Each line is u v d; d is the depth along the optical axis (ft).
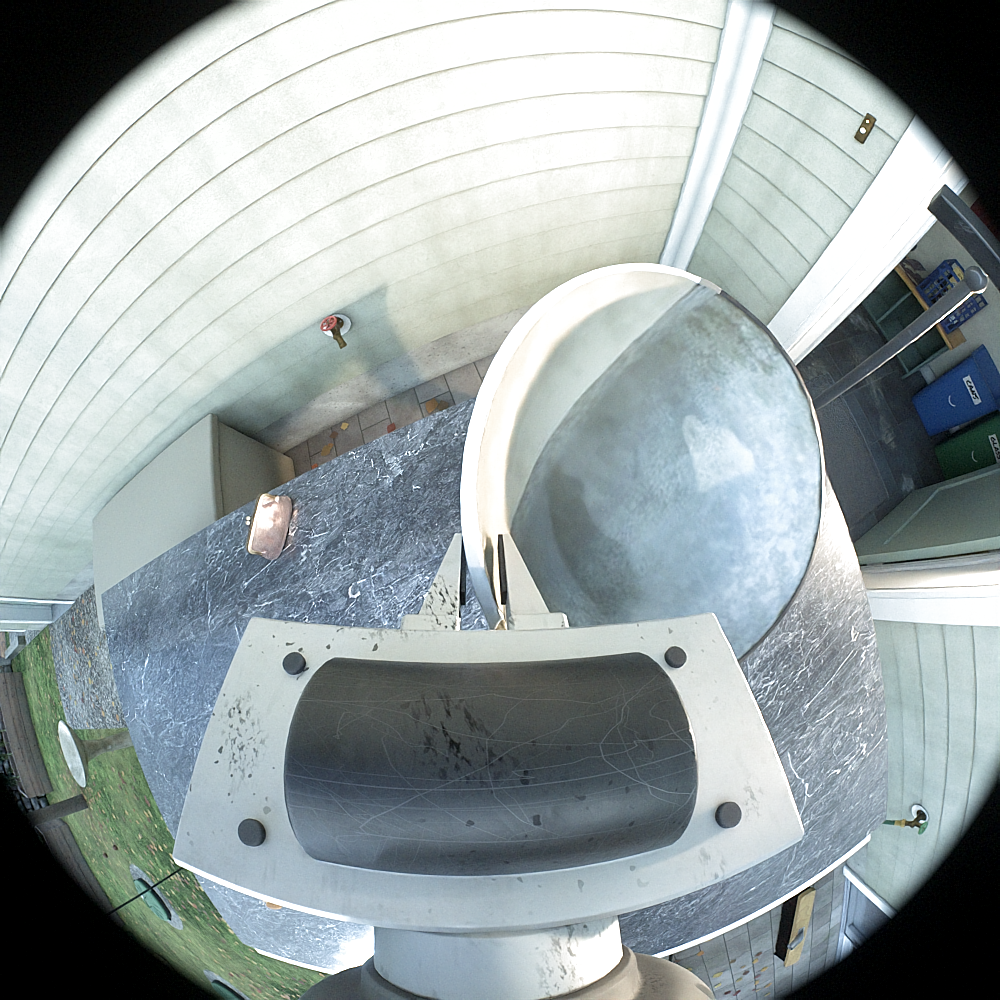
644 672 0.194
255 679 0.220
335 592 1.685
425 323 3.836
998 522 1.240
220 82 0.693
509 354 0.438
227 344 2.737
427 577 1.648
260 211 1.748
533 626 0.351
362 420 4.975
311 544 1.754
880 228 1.138
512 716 0.165
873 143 0.724
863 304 4.219
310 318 3.019
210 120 0.891
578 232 3.148
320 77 0.997
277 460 4.555
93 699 4.693
